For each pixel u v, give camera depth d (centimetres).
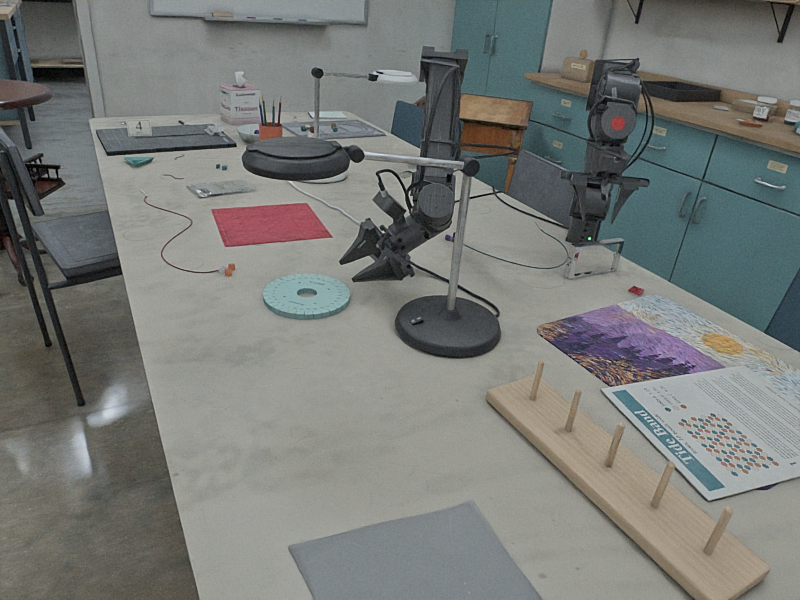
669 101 254.0
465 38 361.4
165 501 151.4
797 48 236.4
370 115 378.4
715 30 265.8
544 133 304.3
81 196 339.3
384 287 107.4
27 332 213.5
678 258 245.4
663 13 287.7
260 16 318.7
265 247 118.8
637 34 303.1
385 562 56.2
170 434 69.5
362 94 369.1
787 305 117.4
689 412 80.4
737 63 259.6
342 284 104.9
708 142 224.4
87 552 136.2
